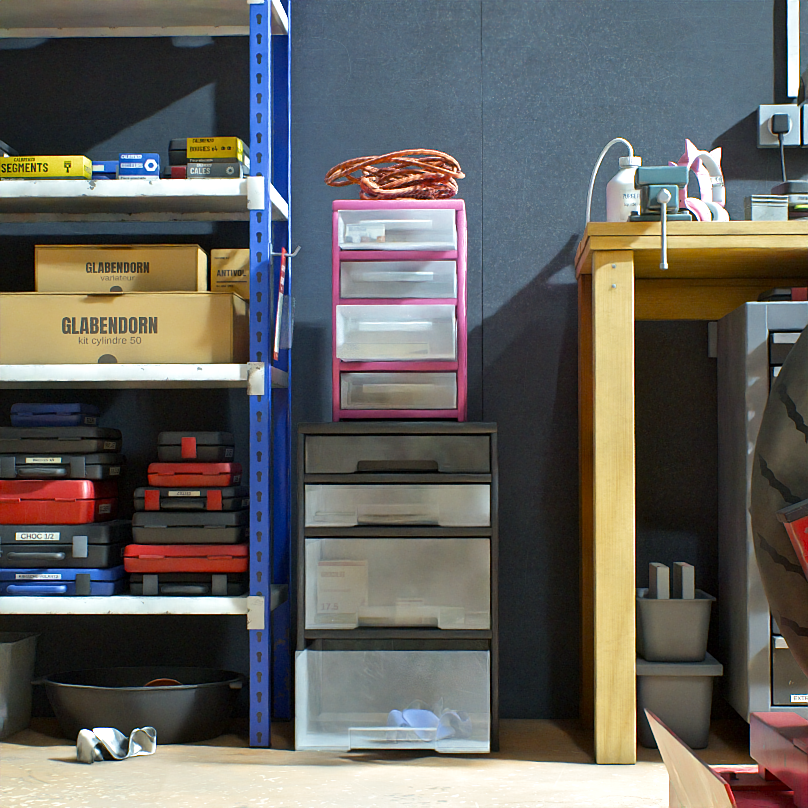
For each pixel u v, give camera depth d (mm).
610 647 3682
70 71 4417
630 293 3696
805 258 3870
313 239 4385
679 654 3886
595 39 4368
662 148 4356
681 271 4130
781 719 2144
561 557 4346
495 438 3860
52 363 3964
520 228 4366
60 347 3964
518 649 4345
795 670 3647
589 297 4176
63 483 3987
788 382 1994
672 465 4340
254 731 3905
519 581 4348
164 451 4032
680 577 4004
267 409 3918
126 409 4394
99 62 4414
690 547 4334
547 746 3917
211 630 4375
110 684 4253
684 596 3968
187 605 3920
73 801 3292
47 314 3967
